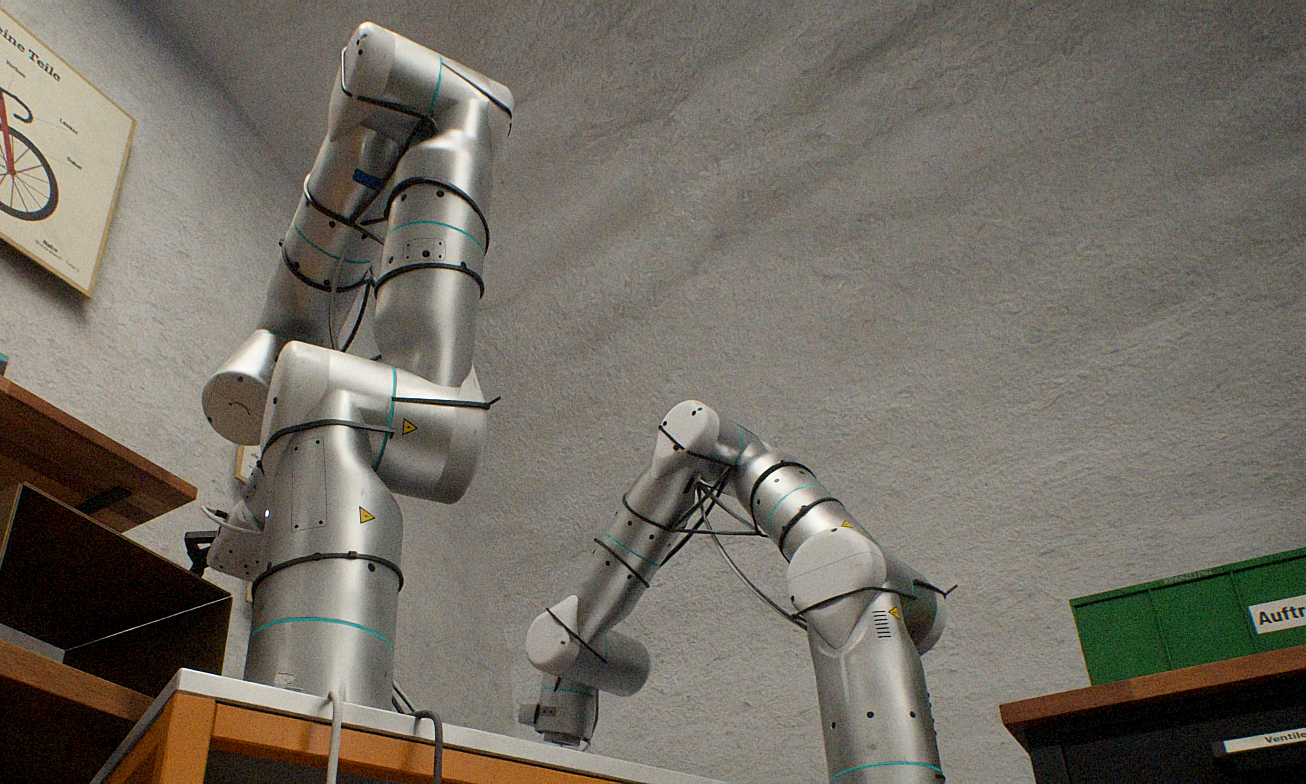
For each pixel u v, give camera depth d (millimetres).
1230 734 1312
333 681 852
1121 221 2006
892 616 1262
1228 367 1953
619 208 2360
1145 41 1904
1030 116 2013
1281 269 1906
